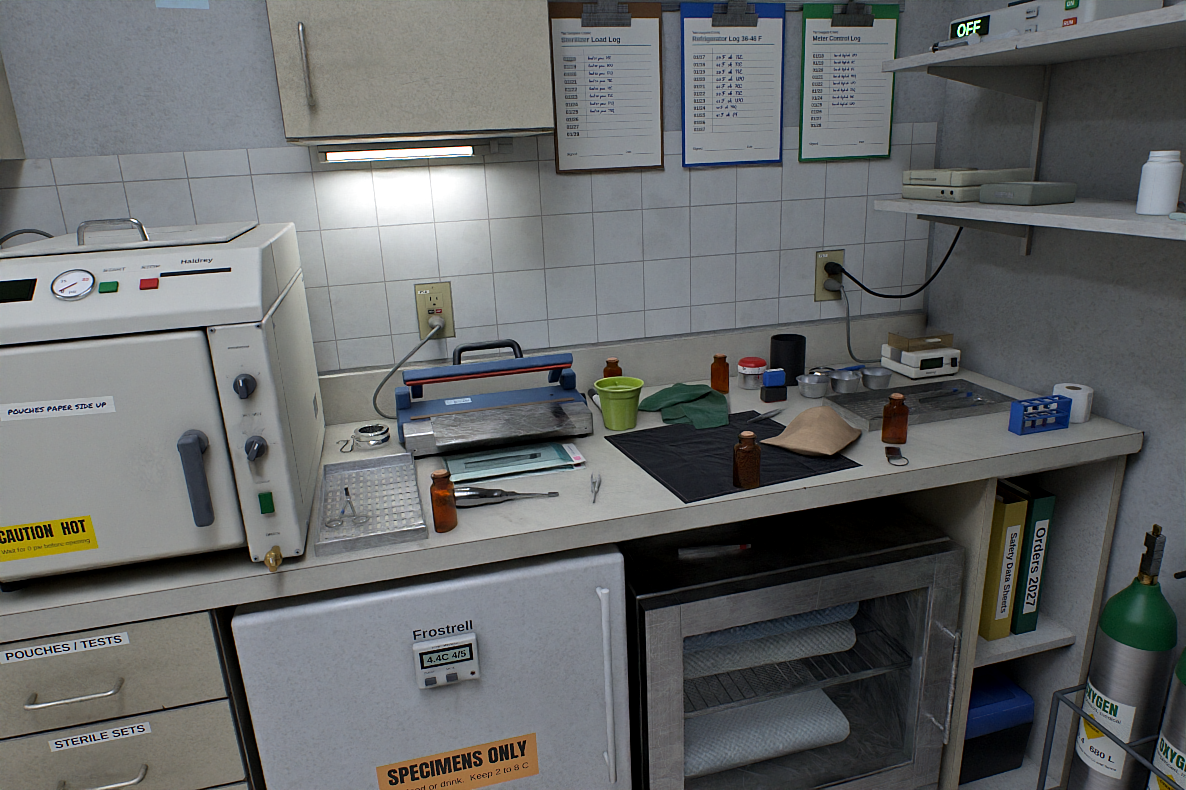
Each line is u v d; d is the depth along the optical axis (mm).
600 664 1191
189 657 1018
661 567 1343
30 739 993
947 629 1390
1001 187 1336
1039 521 1458
